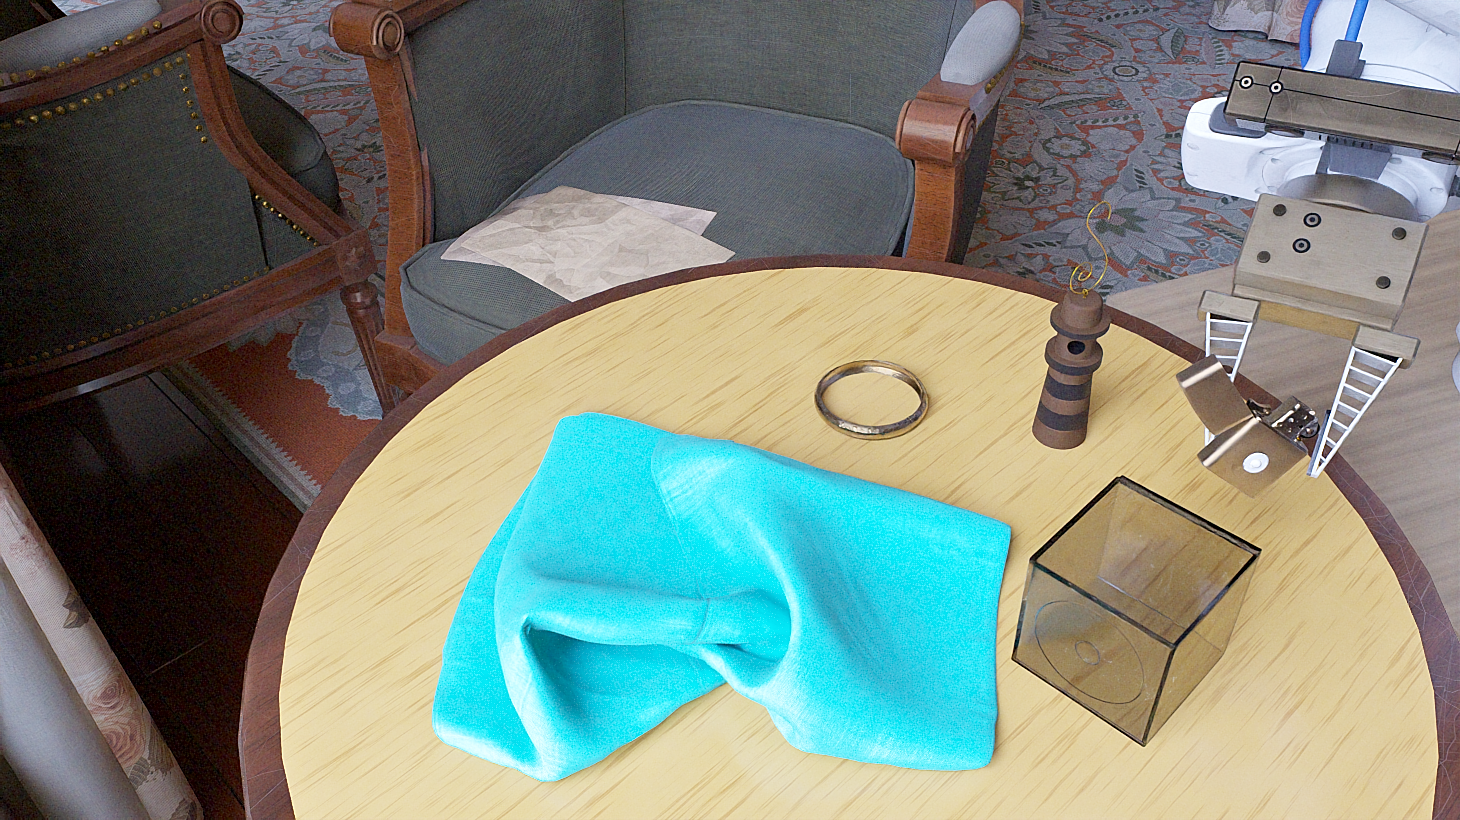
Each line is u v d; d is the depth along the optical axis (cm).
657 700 60.4
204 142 126.6
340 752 60.8
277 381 178.2
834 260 91.0
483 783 59.2
